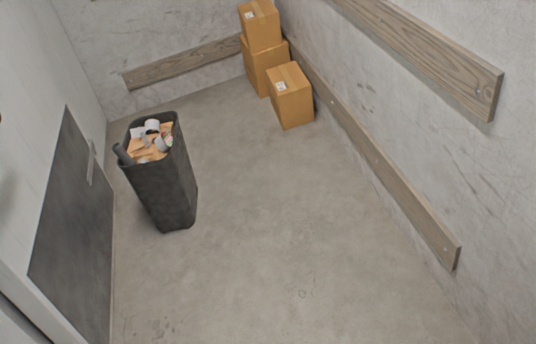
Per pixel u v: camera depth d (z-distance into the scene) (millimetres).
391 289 1675
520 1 855
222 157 2527
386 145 1766
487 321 1354
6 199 1217
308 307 1685
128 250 2097
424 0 1189
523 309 1145
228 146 2598
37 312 1264
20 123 1453
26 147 1446
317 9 2126
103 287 1786
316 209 2074
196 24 2908
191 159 2569
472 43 1040
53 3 2514
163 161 1798
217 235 2065
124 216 2293
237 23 3010
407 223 1783
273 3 3019
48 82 1845
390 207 1926
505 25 915
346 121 2124
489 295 1298
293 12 2582
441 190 1412
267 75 2688
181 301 1815
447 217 1424
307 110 2569
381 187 1967
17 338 1199
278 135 2589
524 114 936
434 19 1169
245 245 1986
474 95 1058
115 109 3055
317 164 2322
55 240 1458
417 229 1698
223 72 3197
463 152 1219
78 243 1656
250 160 2456
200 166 2500
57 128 1795
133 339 1717
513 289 1165
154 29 2824
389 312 1604
